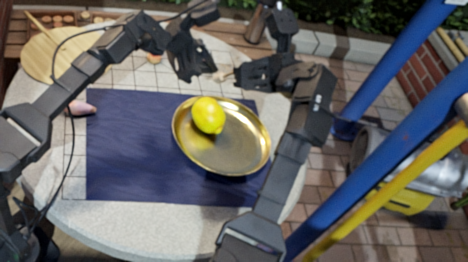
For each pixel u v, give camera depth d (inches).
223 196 35.90
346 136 76.12
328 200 46.60
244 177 36.90
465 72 27.01
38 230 41.93
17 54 60.76
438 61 73.95
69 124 39.50
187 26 26.88
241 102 41.38
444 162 56.79
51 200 33.87
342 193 43.75
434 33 74.52
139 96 41.33
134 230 34.31
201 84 42.50
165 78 42.76
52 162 37.40
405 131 33.49
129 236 34.05
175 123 39.11
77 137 38.77
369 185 40.10
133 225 34.52
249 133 39.24
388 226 66.94
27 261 37.26
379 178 38.73
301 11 87.56
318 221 49.07
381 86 64.60
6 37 65.89
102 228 34.37
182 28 27.08
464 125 27.89
